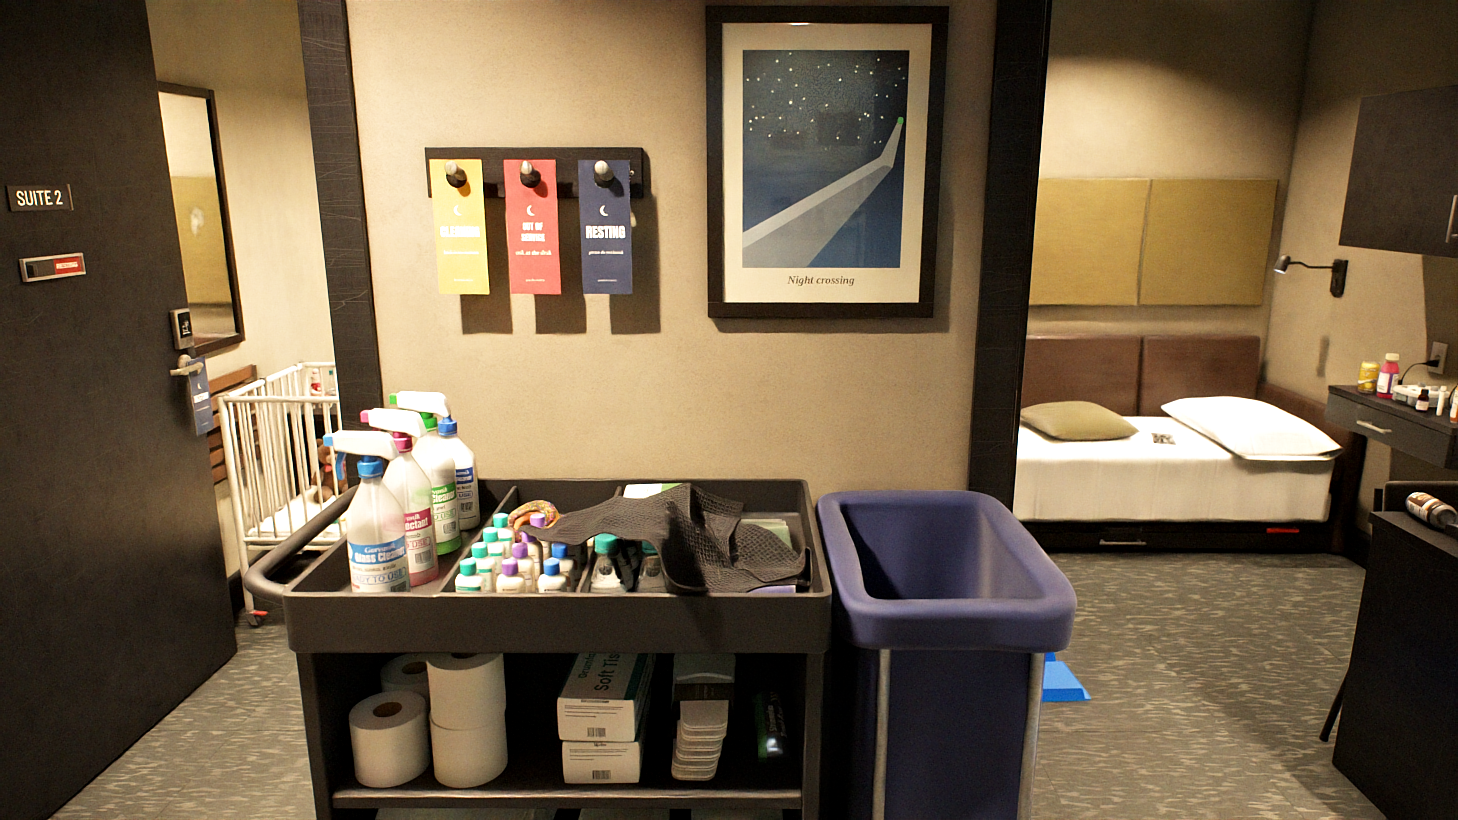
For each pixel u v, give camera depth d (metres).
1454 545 2.245
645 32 1.620
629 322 1.743
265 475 3.496
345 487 3.694
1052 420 4.195
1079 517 4.023
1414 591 2.309
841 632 1.340
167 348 2.823
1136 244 4.557
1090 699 2.946
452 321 1.743
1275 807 2.444
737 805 1.374
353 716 1.400
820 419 1.789
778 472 1.815
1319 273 4.285
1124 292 4.614
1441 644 2.220
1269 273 4.628
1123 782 2.544
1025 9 1.595
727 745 1.495
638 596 1.277
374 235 1.704
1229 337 4.612
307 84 1.623
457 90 1.643
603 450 1.804
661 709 1.596
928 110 1.631
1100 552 4.118
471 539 1.660
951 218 1.698
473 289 1.675
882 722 1.348
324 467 3.684
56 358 2.388
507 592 1.286
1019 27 1.602
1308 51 4.371
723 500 1.774
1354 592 3.723
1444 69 3.527
